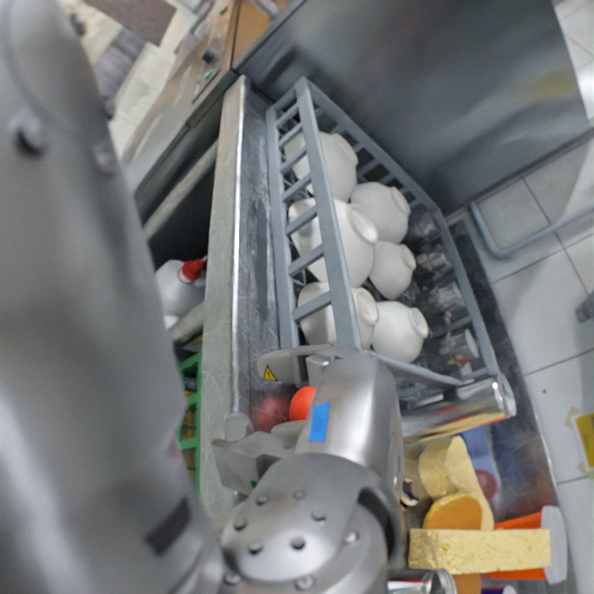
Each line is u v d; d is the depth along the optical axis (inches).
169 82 44.32
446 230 32.89
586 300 25.13
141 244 2.86
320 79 24.76
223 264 14.82
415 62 23.74
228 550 3.35
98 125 2.32
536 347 29.14
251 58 22.91
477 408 15.67
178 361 21.83
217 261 15.31
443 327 30.22
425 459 19.01
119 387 2.09
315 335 15.64
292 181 21.26
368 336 16.30
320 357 8.91
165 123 33.27
